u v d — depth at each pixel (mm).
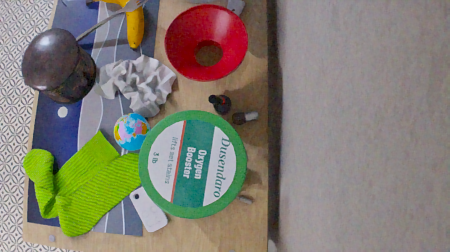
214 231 591
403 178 141
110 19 661
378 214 167
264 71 658
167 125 494
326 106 292
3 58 1702
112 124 641
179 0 702
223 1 698
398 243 140
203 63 666
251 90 650
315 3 331
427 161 121
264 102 644
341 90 246
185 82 658
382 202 163
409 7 134
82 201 596
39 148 634
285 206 547
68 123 644
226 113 634
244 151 483
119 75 642
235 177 474
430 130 119
